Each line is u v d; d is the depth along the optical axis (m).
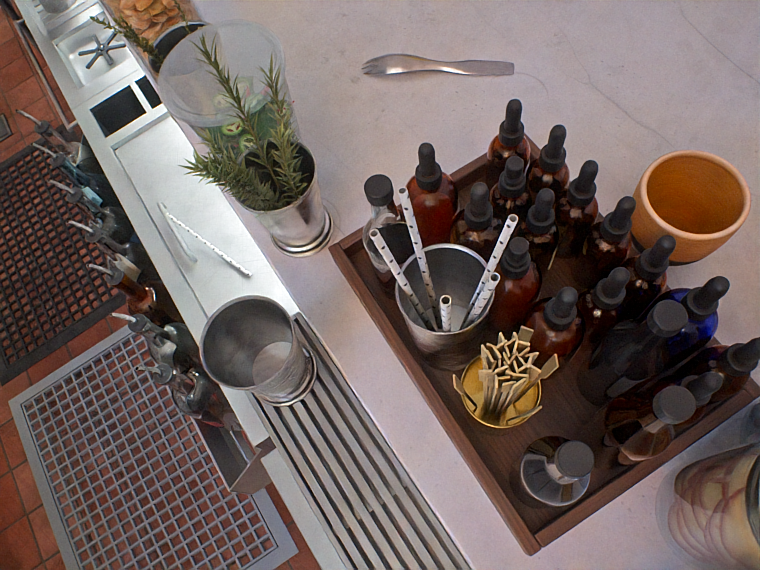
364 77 0.657
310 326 0.552
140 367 0.786
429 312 0.523
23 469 1.669
